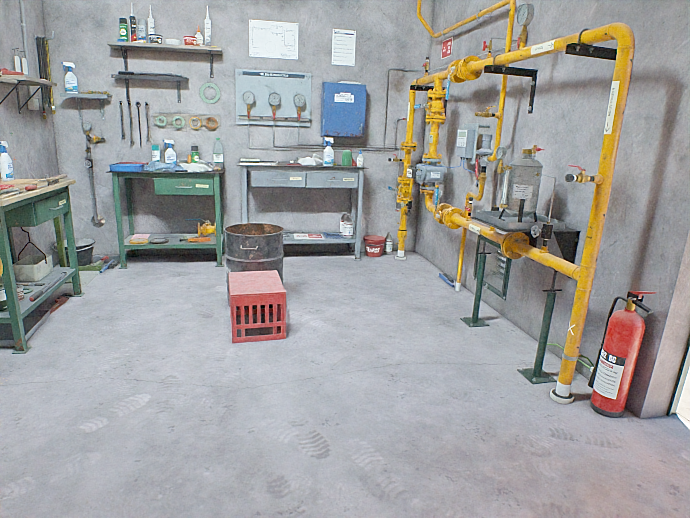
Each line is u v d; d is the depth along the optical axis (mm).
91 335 2463
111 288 3194
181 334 2534
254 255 2772
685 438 1766
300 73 3884
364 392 2044
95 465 1509
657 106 1784
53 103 3423
